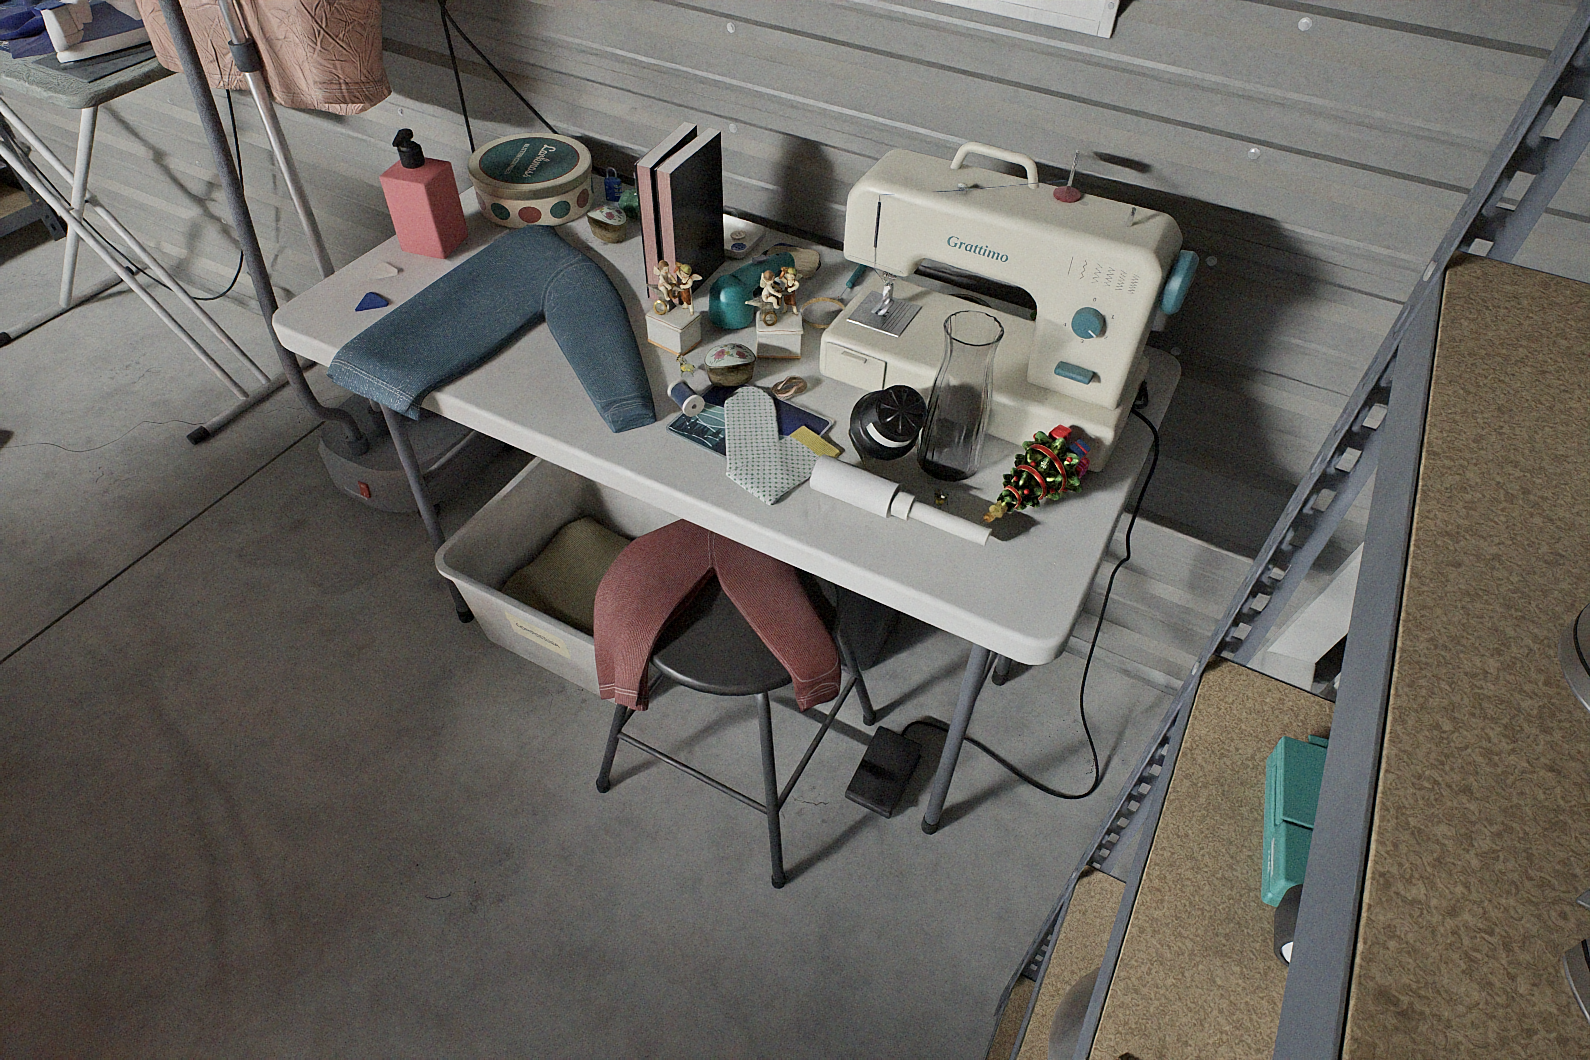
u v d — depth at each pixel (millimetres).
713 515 1158
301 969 1485
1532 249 1113
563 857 1617
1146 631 1835
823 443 1226
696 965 1506
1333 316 1273
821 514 1150
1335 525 673
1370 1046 252
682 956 1514
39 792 1669
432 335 1336
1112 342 1111
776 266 1397
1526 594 359
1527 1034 255
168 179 2420
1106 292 1074
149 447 2258
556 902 1566
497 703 1815
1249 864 681
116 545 2052
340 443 2019
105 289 2679
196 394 2390
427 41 1737
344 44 1354
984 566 1101
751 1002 1471
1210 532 1613
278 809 1660
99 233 2559
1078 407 1176
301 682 1835
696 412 1255
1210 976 629
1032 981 1389
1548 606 355
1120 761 1769
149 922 1527
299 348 1379
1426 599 356
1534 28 985
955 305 1315
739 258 1517
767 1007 1467
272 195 2275
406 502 2025
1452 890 281
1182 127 1224
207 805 1662
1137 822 1018
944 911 1573
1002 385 1201
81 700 1795
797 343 1333
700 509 1163
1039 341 1158
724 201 1626
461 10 1629
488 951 1511
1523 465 407
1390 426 477
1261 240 1250
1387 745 313
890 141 1409
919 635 1950
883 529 1136
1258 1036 605
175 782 1689
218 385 2415
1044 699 1855
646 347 1360
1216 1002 618
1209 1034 605
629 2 1488
